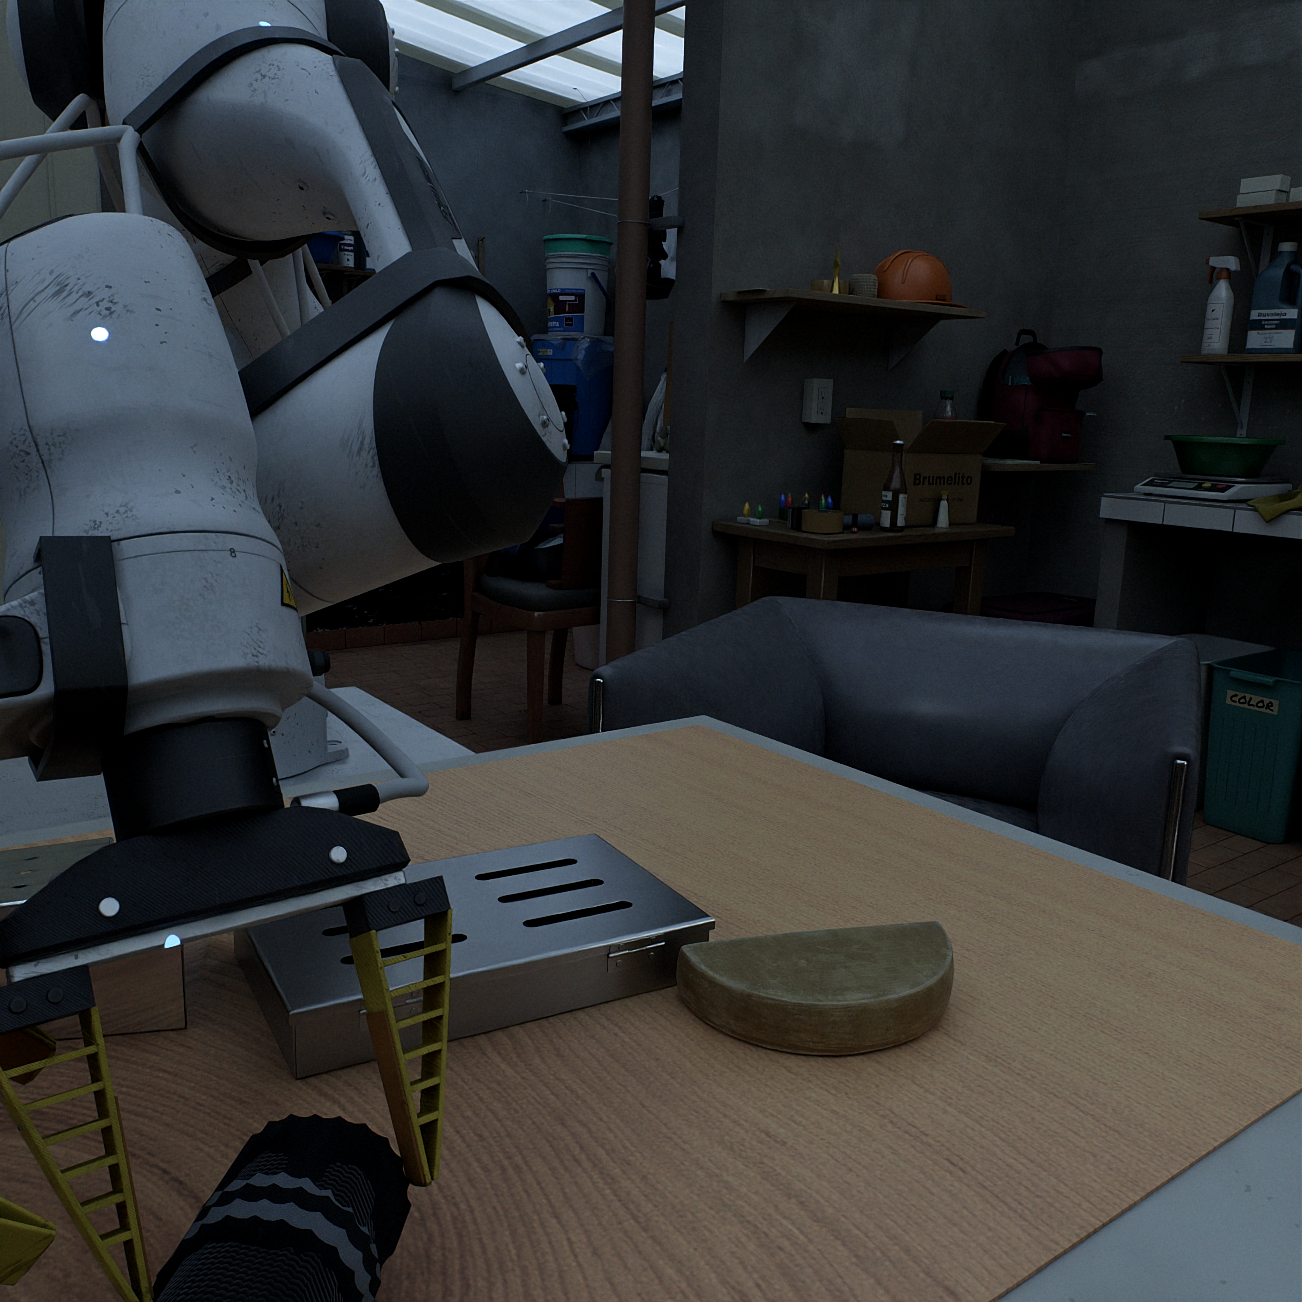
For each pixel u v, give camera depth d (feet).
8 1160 1.451
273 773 1.259
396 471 1.412
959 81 11.124
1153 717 4.388
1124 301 11.964
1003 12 11.315
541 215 18.975
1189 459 10.319
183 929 1.190
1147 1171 1.505
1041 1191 1.459
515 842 2.539
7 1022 1.066
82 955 1.133
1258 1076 1.732
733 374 10.134
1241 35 10.812
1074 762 4.684
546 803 2.788
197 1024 1.774
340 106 1.680
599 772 3.032
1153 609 10.969
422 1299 1.252
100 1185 1.412
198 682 1.178
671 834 2.617
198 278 1.359
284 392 1.454
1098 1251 1.368
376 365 1.415
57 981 1.099
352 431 1.415
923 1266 1.325
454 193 18.018
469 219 18.242
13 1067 1.157
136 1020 1.737
